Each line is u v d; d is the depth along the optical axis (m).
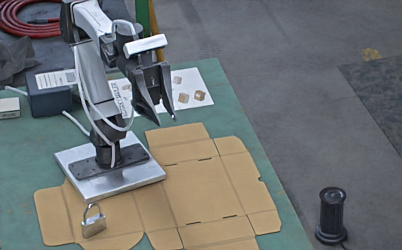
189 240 2.758
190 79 3.346
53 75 3.242
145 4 3.394
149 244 2.755
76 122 3.171
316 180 4.360
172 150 3.059
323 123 4.666
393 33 5.231
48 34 3.655
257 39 5.223
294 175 4.390
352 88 4.871
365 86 4.871
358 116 4.700
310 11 5.418
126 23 2.510
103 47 2.640
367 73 4.956
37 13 3.794
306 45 5.168
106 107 2.878
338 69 4.996
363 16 5.365
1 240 2.783
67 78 3.227
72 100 3.274
